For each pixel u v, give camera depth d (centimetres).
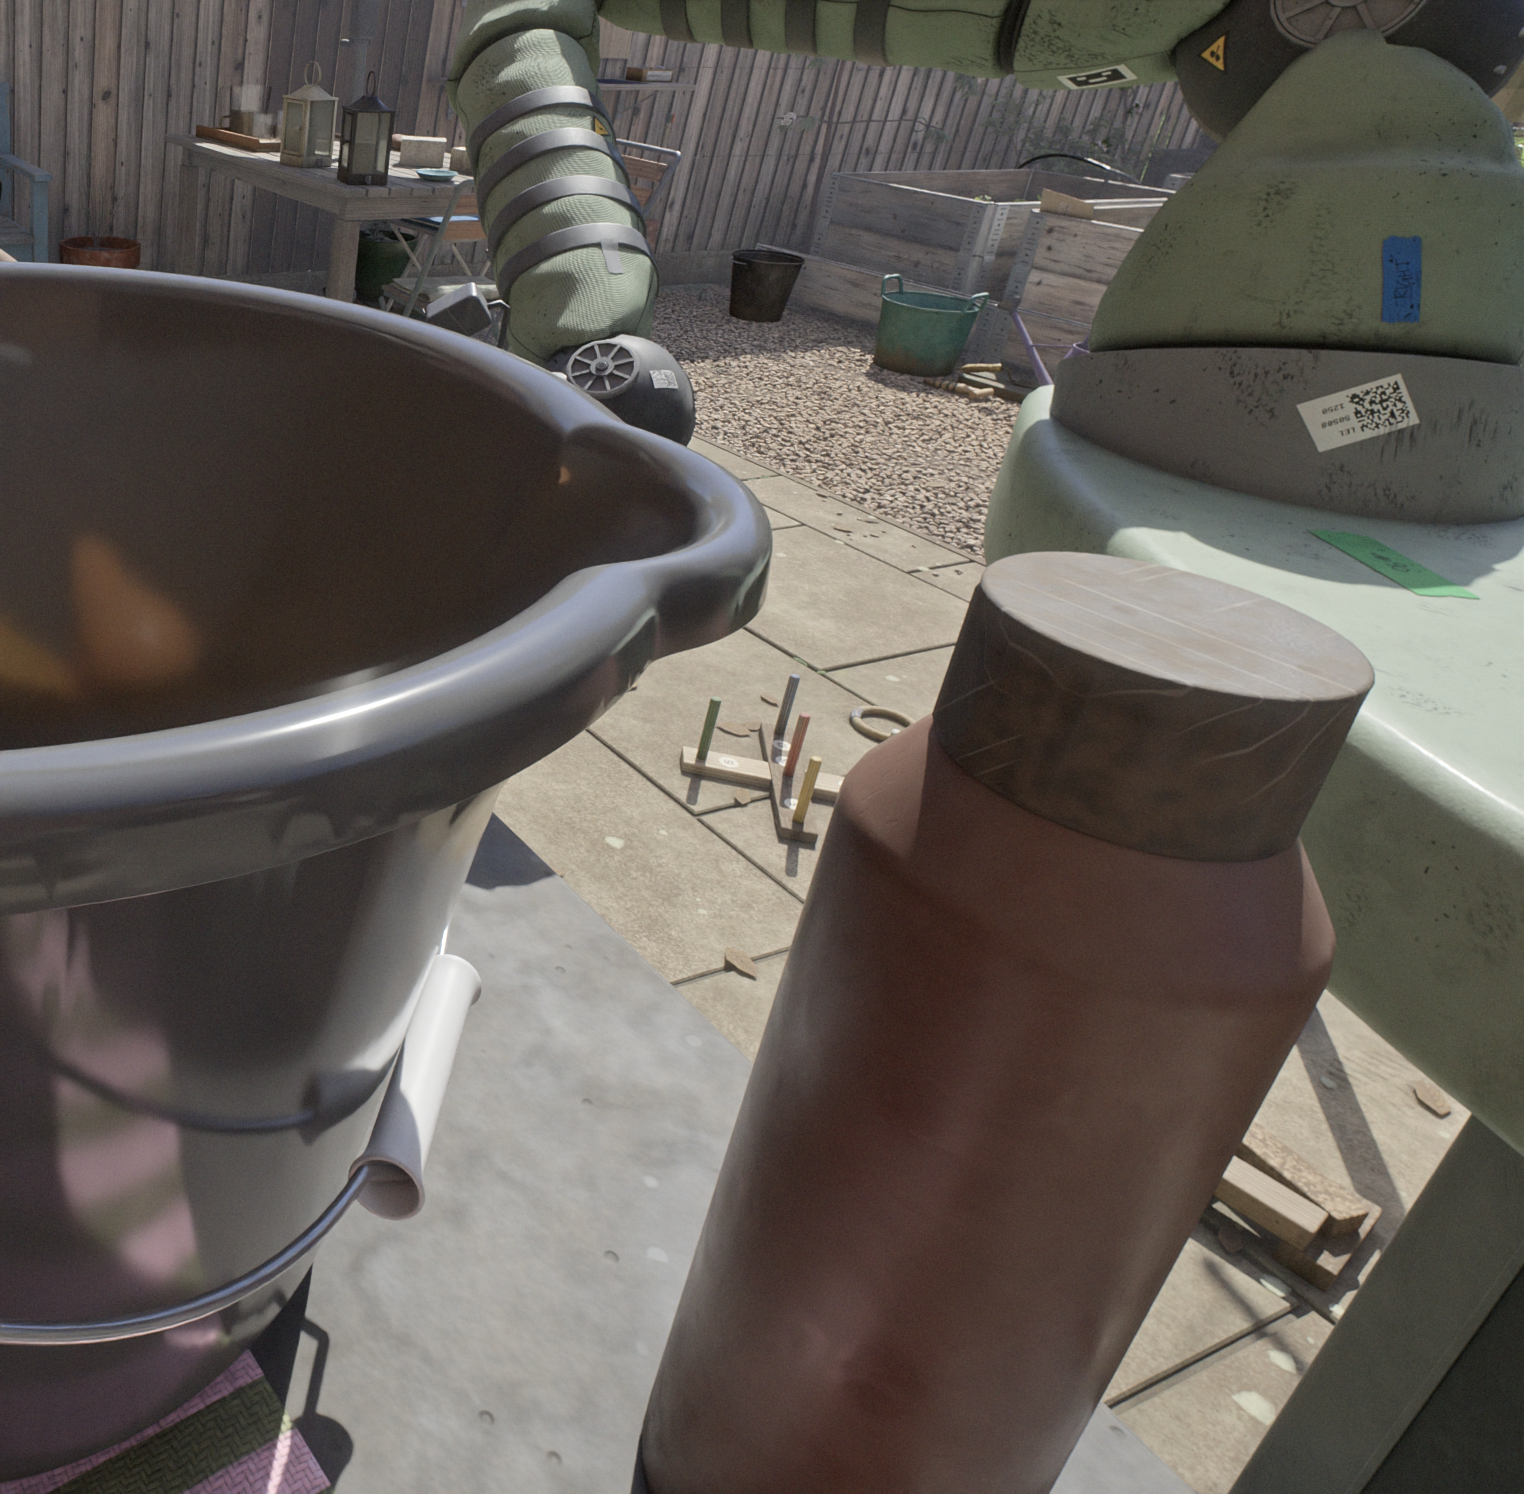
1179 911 20.0
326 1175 29.6
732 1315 27.6
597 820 207.7
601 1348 34.9
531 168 66.9
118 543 47.2
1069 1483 32.1
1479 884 32.5
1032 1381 23.6
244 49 471.2
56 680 49.1
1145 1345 129.2
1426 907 33.8
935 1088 22.3
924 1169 22.9
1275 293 53.1
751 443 386.5
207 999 21.5
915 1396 24.4
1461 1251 63.0
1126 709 19.7
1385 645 40.4
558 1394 33.7
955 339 451.9
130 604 47.6
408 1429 32.8
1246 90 56.5
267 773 16.8
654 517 28.8
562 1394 33.7
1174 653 20.0
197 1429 32.4
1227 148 55.8
